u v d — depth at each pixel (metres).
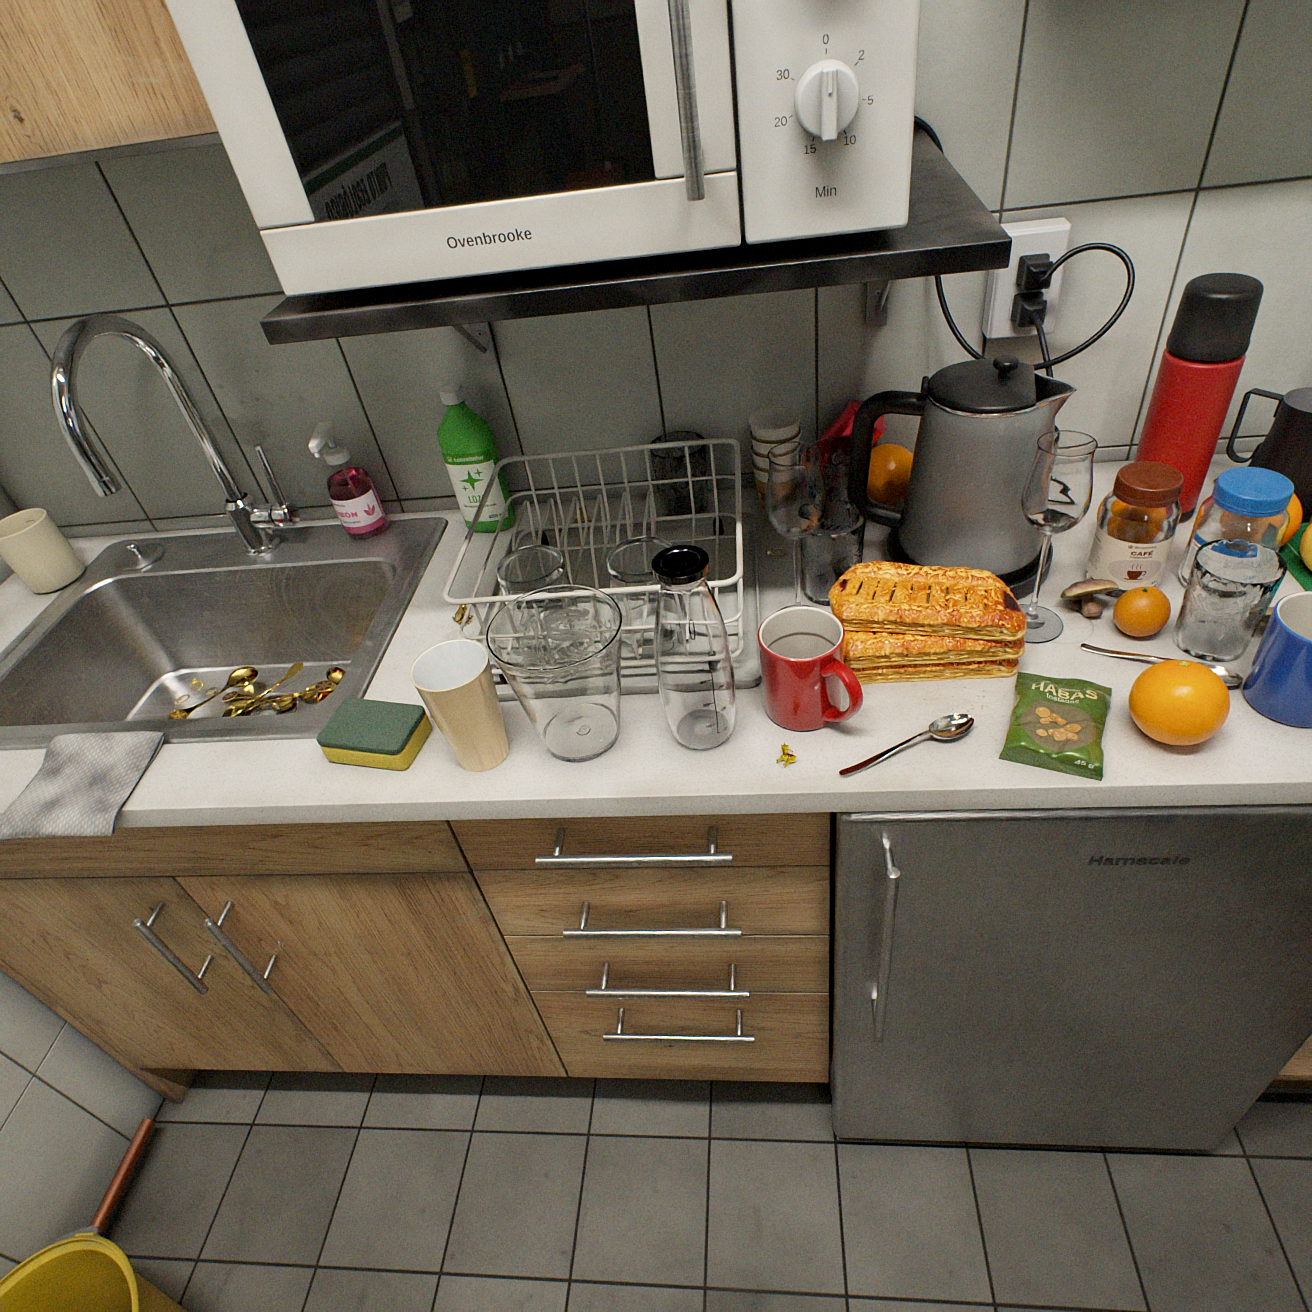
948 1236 1.234
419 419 1.141
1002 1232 1.229
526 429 1.139
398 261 0.617
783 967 1.050
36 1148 1.277
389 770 0.847
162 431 1.181
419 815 0.826
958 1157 1.308
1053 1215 1.237
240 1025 1.280
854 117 0.520
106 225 0.999
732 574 1.019
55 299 1.064
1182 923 0.855
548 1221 1.313
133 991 1.227
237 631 1.252
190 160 0.946
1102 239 0.934
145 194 0.973
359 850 0.944
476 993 1.155
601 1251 1.274
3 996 1.233
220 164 0.946
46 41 0.642
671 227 0.588
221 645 1.271
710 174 0.566
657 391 1.090
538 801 0.797
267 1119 1.485
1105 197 0.906
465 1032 1.241
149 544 1.248
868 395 1.073
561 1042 1.240
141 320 1.075
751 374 1.066
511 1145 1.402
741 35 0.513
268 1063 1.371
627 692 0.882
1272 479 0.825
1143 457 0.963
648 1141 1.380
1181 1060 1.053
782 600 0.974
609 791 0.790
